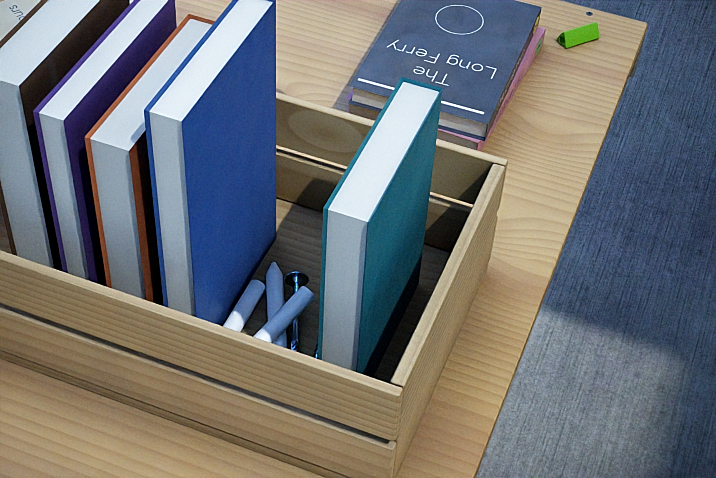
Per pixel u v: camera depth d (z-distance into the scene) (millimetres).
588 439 1793
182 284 862
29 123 806
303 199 1026
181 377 844
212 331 795
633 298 1988
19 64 799
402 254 877
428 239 1002
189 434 883
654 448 1787
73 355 878
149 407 889
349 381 774
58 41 817
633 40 1236
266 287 958
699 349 1920
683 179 2191
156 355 837
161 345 826
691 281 2020
